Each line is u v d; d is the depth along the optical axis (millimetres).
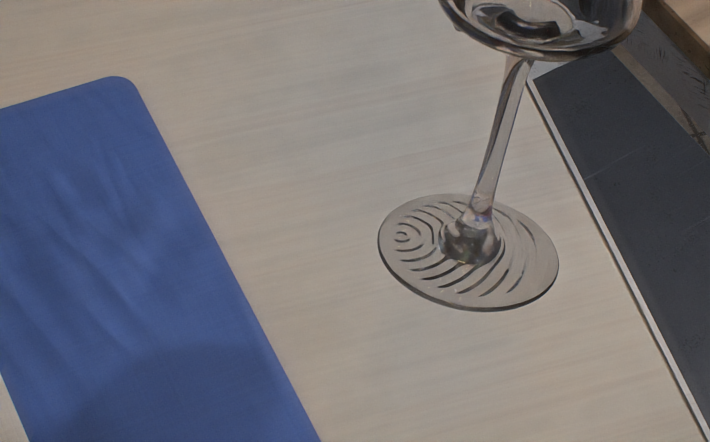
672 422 569
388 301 586
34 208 590
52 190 595
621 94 1235
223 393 556
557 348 581
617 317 591
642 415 570
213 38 645
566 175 624
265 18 653
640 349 584
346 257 594
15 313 565
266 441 547
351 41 651
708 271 1153
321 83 638
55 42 636
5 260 577
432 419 561
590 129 1213
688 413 572
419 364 573
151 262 582
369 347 574
